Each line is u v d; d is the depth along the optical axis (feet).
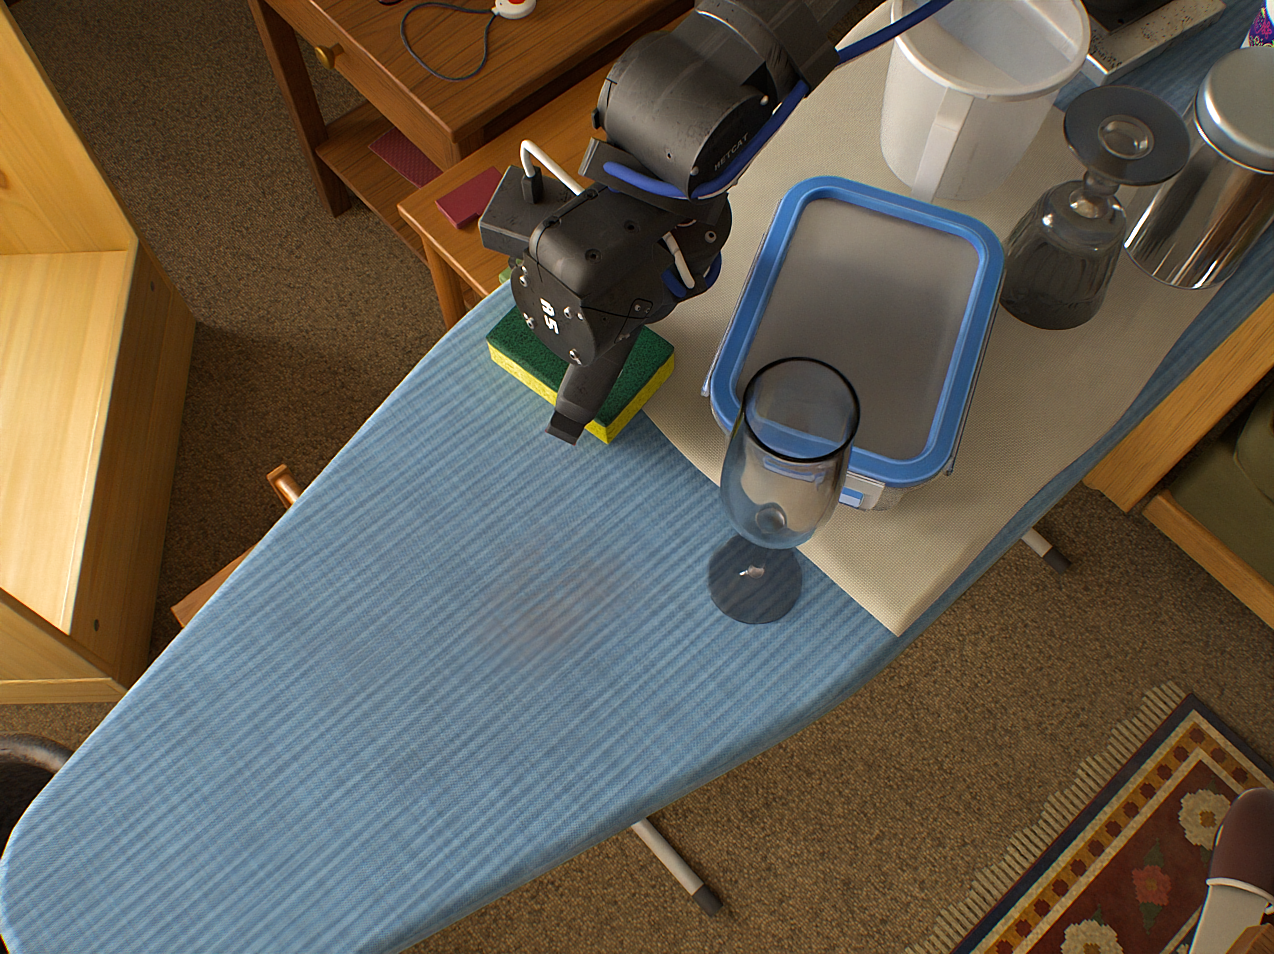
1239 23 2.996
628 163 1.719
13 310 5.203
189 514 5.555
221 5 6.939
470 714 2.220
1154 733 5.142
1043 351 2.567
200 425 5.754
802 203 2.429
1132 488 5.084
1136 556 5.517
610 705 2.230
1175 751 5.108
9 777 4.490
